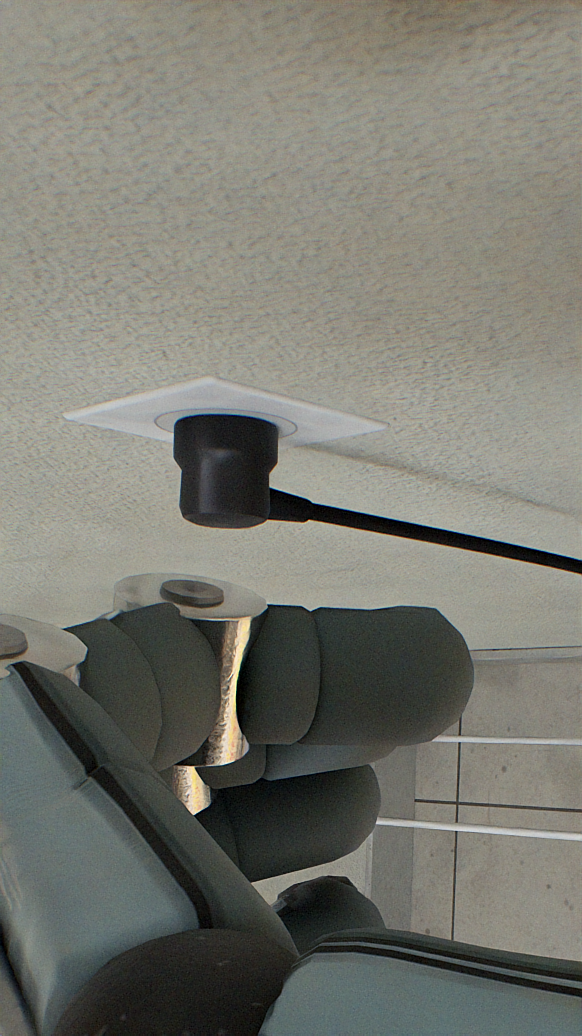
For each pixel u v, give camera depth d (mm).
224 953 67
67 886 74
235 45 231
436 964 62
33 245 327
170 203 299
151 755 114
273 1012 61
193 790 150
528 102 248
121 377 444
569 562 652
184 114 256
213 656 119
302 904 172
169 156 275
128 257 333
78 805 82
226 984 64
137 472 600
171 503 676
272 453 491
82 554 871
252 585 1015
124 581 125
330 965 62
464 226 307
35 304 371
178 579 128
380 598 1079
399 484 610
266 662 123
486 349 401
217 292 357
